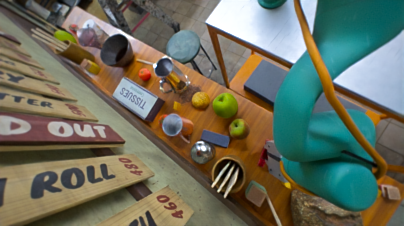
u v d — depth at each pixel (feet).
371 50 0.491
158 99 1.996
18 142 0.551
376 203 1.338
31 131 0.624
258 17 1.954
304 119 0.590
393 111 1.408
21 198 0.420
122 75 2.474
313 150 0.645
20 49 1.551
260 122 1.739
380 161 0.617
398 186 1.320
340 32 0.524
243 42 2.010
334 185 0.655
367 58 1.532
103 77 2.586
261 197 1.409
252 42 1.910
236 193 1.665
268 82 3.963
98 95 2.082
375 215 1.325
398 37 1.494
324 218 1.215
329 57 0.537
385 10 0.453
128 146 1.280
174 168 1.439
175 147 1.894
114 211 0.656
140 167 0.903
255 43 1.896
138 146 1.399
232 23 2.043
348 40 0.510
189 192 1.198
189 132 1.847
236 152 1.748
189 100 2.046
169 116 1.723
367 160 0.651
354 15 0.487
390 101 1.414
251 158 1.692
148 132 1.762
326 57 0.544
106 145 0.912
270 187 1.586
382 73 1.473
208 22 2.154
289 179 0.970
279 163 1.110
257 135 1.721
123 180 0.719
